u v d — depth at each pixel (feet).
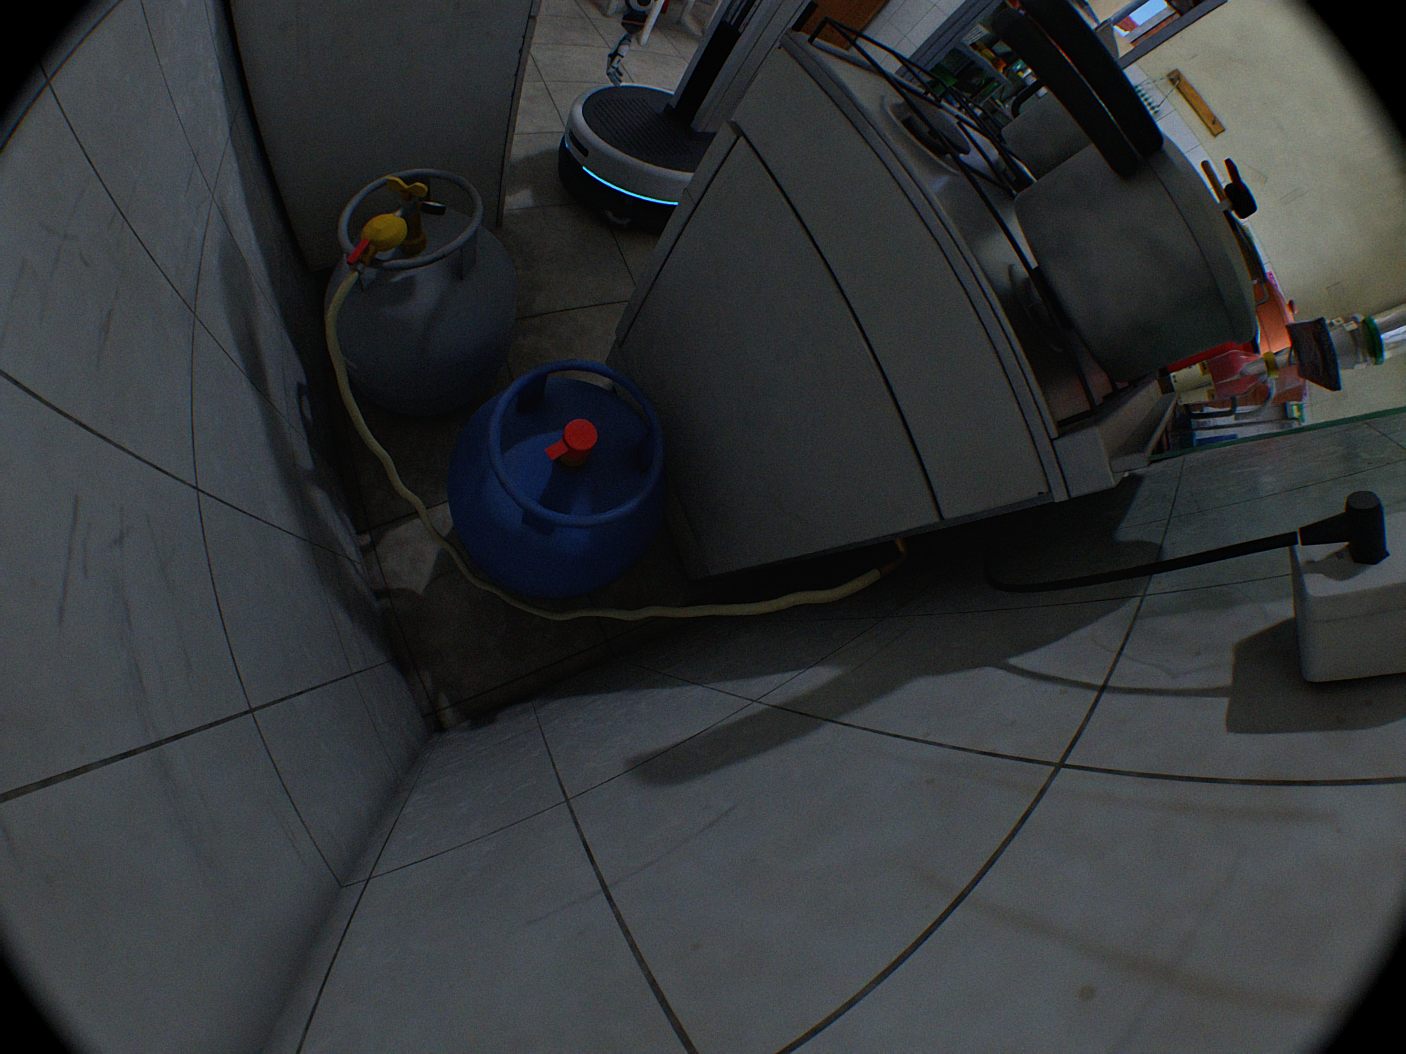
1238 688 0.385
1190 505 1.069
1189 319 0.641
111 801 0.264
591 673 2.914
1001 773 0.599
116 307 0.445
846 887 0.524
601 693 2.279
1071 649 0.817
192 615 0.697
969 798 0.585
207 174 0.771
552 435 1.968
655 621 3.369
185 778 0.475
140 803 0.328
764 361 1.839
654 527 2.349
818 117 1.099
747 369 1.953
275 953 0.436
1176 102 2.319
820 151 1.167
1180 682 0.499
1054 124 1.074
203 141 0.673
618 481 2.078
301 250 2.066
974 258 0.950
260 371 1.425
